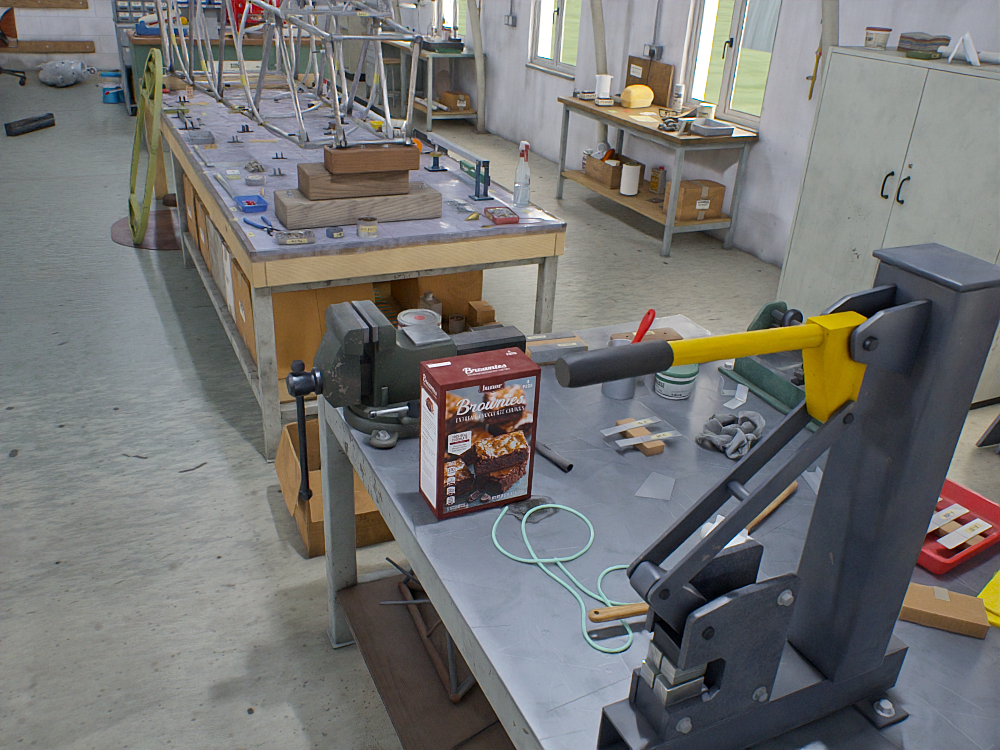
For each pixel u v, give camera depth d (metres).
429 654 2.146
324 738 2.162
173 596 2.592
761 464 0.997
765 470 1.805
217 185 3.582
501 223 3.286
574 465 1.784
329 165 3.071
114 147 7.729
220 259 3.999
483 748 1.903
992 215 3.577
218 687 2.290
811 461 0.964
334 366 1.771
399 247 3.091
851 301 0.943
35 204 6.067
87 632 2.443
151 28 7.387
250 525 2.921
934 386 0.951
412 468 1.742
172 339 4.203
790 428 0.991
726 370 2.204
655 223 6.451
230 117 4.892
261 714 2.218
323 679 2.333
